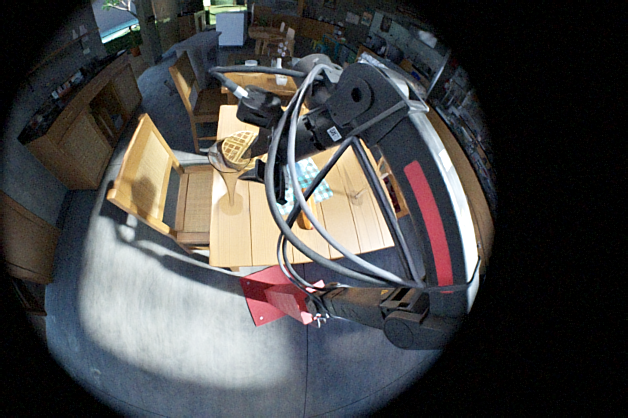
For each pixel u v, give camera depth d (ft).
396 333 0.359
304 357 2.790
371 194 2.016
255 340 3.045
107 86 4.353
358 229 1.783
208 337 3.040
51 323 2.236
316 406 1.970
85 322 2.681
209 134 5.852
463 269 0.178
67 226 3.980
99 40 3.936
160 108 6.724
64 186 4.081
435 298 0.256
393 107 0.299
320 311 1.093
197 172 3.296
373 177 0.409
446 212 0.238
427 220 0.302
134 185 1.840
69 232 3.894
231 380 2.508
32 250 2.468
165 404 1.911
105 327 2.770
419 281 0.286
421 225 0.321
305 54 11.179
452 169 0.254
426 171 0.280
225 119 2.579
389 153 0.382
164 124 6.157
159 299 3.378
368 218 1.849
